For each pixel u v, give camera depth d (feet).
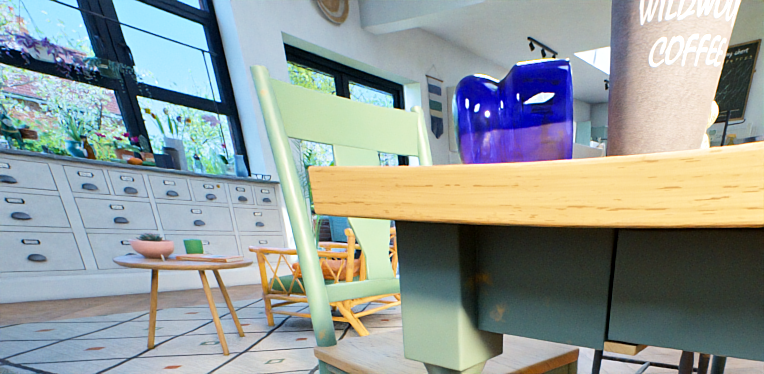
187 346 8.469
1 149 10.935
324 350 3.152
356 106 3.414
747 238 1.015
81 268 12.105
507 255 1.334
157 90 14.206
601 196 0.911
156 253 7.820
